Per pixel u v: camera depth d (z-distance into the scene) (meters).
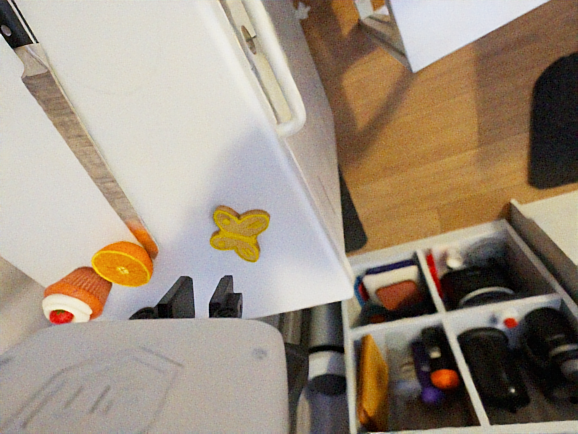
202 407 0.076
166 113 0.271
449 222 1.345
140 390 0.082
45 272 0.429
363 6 0.770
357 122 1.095
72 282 0.382
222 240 0.351
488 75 0.970
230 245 0.355
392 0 0.342
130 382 0.085
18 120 0.285
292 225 0.342
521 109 1.028
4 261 0.499
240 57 0.254
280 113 0.359
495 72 0.964
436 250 1.366
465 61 0.950
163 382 0.084
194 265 0.397
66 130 0.278
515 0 0.334
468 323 1.092
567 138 1.069
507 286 1.262
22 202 0.349
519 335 1.115
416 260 1.414
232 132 0.278
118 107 0.270
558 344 0.909
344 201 1.304
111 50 0.241
